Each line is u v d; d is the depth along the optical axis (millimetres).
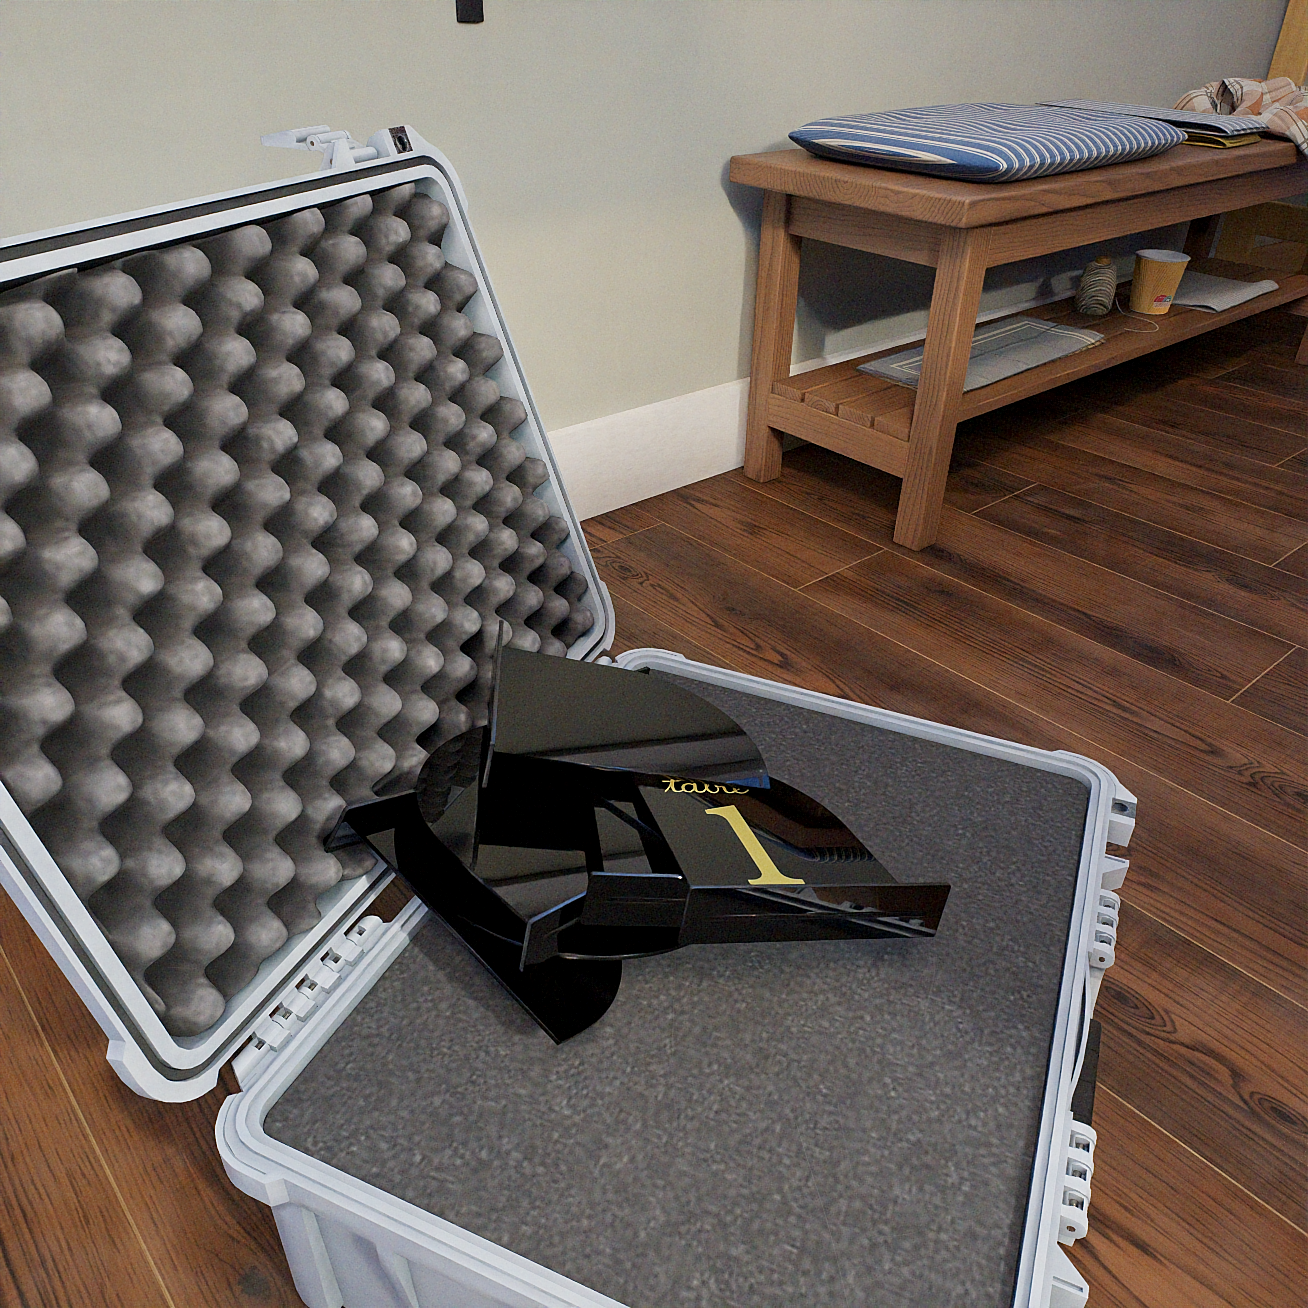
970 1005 622
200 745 577
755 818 641
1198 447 1800
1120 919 892
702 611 1301
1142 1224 674
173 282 576
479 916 596
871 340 1789
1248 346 2307
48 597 508
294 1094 563
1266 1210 683
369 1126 549
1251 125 1595
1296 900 915
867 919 569
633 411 1490
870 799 776
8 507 506
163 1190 677
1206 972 846
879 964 647
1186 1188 695
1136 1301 634
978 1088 576
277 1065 566
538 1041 594
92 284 533
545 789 677
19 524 514
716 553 1431
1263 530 1533
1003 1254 502
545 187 1257
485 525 771
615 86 1261
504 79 1167
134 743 550
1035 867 720
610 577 1368
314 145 699
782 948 655
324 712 648
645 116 1307
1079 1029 614
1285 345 2321
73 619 500
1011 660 1225
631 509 1540
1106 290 1858
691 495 1586
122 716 518
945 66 1623
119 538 546
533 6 1153
